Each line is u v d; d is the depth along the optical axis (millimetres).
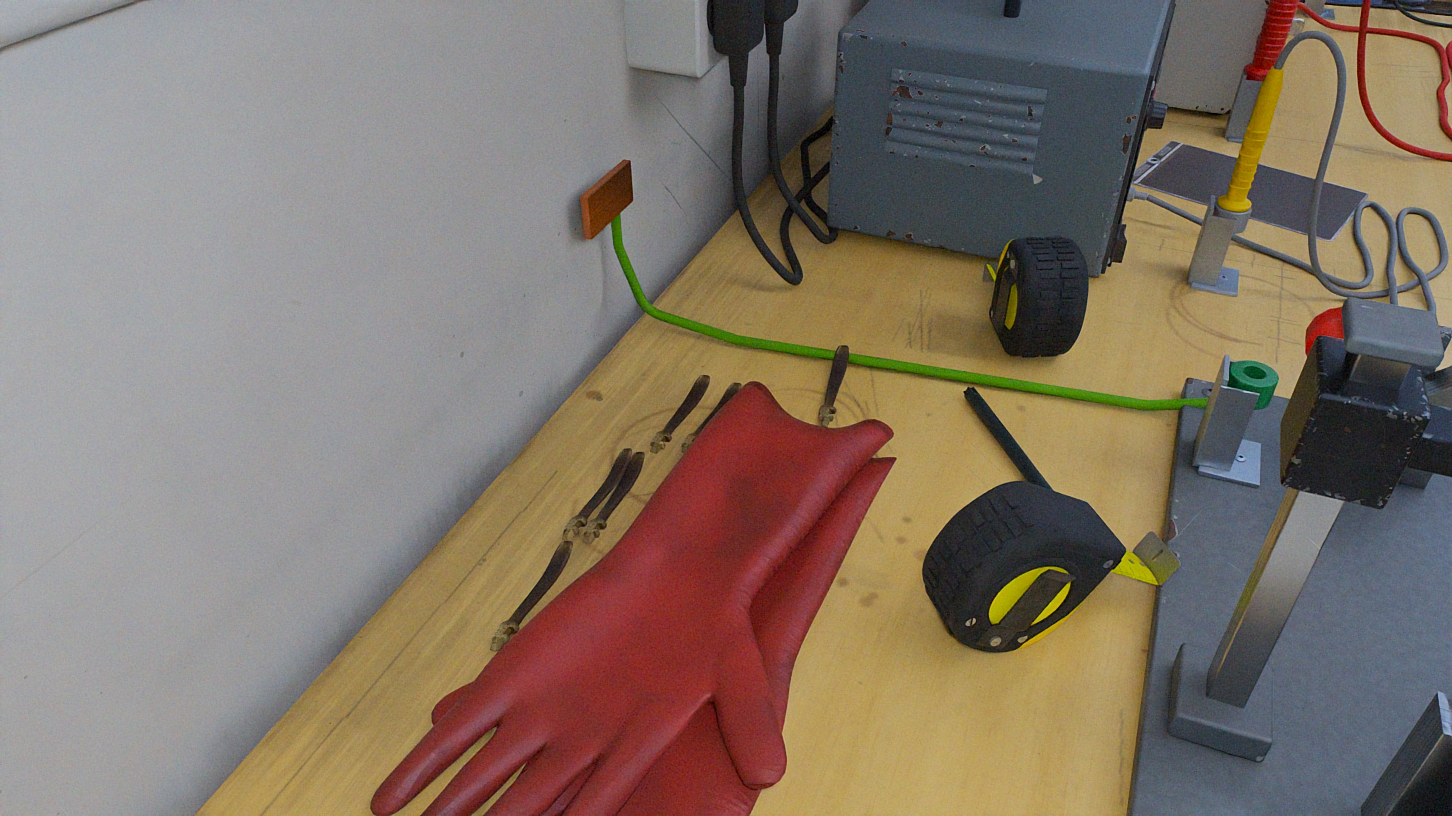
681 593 527
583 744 457
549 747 458
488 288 600
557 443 642
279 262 445
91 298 367
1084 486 611
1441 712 378
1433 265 813
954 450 637
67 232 353
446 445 598
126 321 382
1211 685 453
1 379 343
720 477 582
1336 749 455
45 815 401
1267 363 709
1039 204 766
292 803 450
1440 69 1153
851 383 691
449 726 461
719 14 662
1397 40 1228
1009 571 472
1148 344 727
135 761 436
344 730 479
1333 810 432
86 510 385
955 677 502
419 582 551
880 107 770
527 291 641
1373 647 499
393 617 532
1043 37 737
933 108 753
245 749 499
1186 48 1012
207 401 427
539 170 621
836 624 528
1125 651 515
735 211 888
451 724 461
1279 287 787
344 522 528
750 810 436
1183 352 719
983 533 482
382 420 537
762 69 925
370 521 548
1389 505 577
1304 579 403
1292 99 1083
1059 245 676
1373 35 1243
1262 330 741
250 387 447
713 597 519
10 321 342
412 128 505
